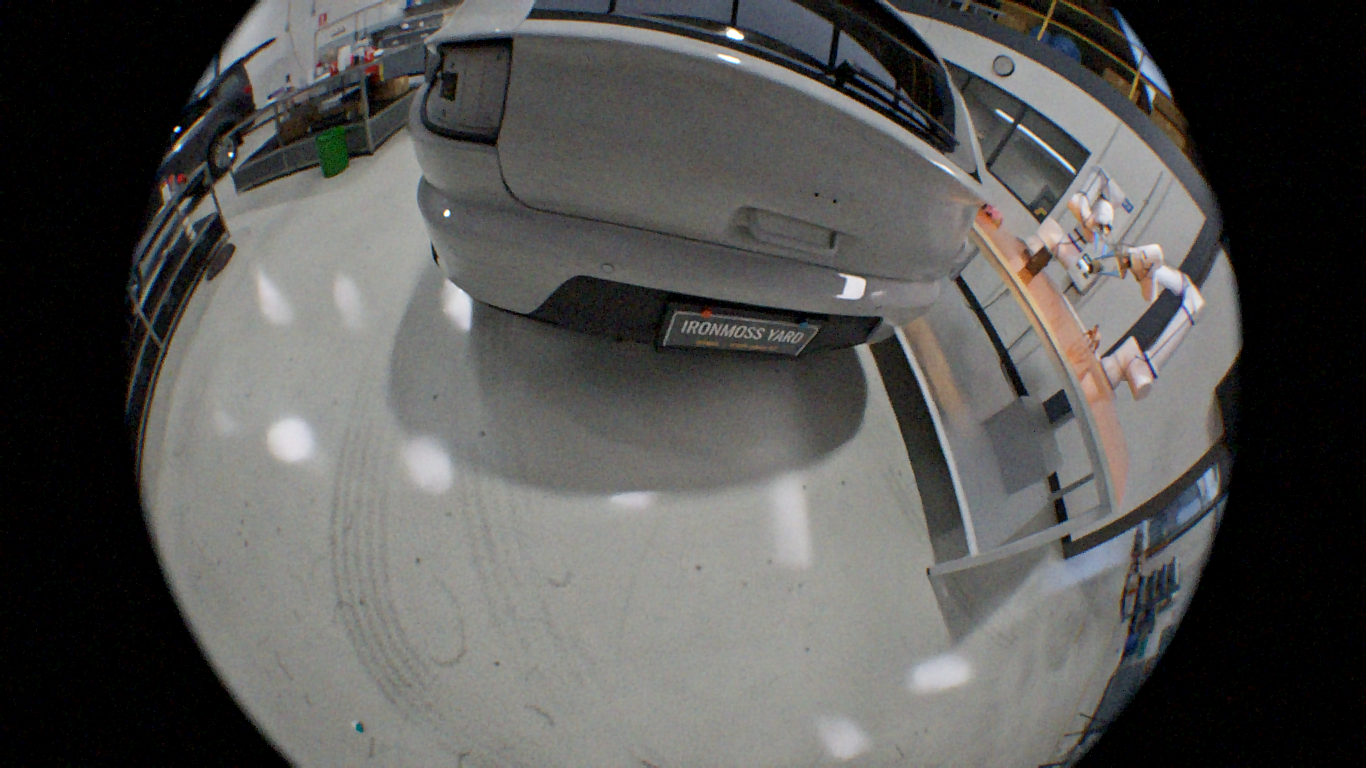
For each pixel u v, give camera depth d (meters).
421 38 2.599
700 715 0.677
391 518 0.754
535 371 1.178
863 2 0.465
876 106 0.438
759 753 0.603
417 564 0.715
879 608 0.975
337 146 1.335
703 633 0.841
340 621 0.485
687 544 0.993
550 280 0.653
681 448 1.169
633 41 0.326
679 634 0.826
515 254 0.601
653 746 0.586
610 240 0.608
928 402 1.307
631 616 0.828
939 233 0.623
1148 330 0.761
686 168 0.475
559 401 1.143
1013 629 0.939
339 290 1.079
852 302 0.752
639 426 1.174
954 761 0.450
